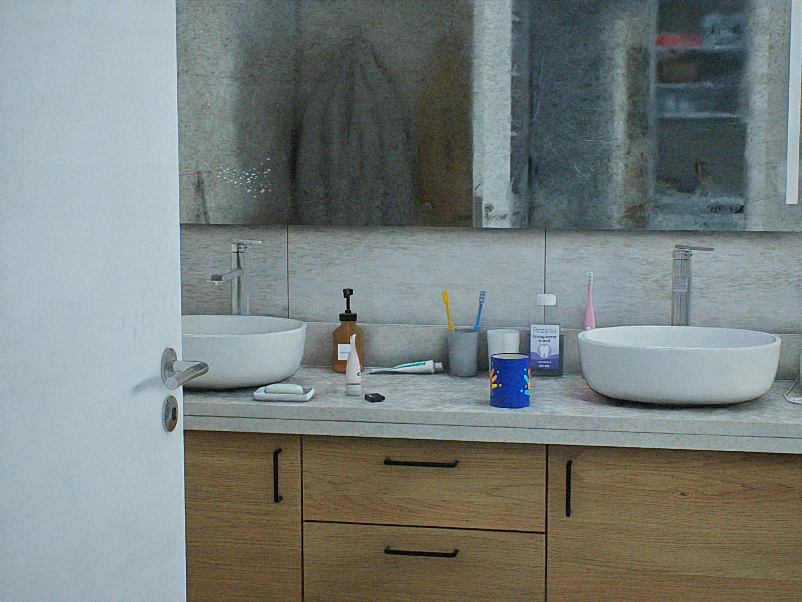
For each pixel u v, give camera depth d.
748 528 3.092
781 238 3.477
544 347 3.516
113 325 1.961
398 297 3.659
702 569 3.119
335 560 3.263
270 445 3.260
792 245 3.475
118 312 1.975
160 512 2.131
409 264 3.645
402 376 3.558
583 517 3.152
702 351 3.100
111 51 1.933
